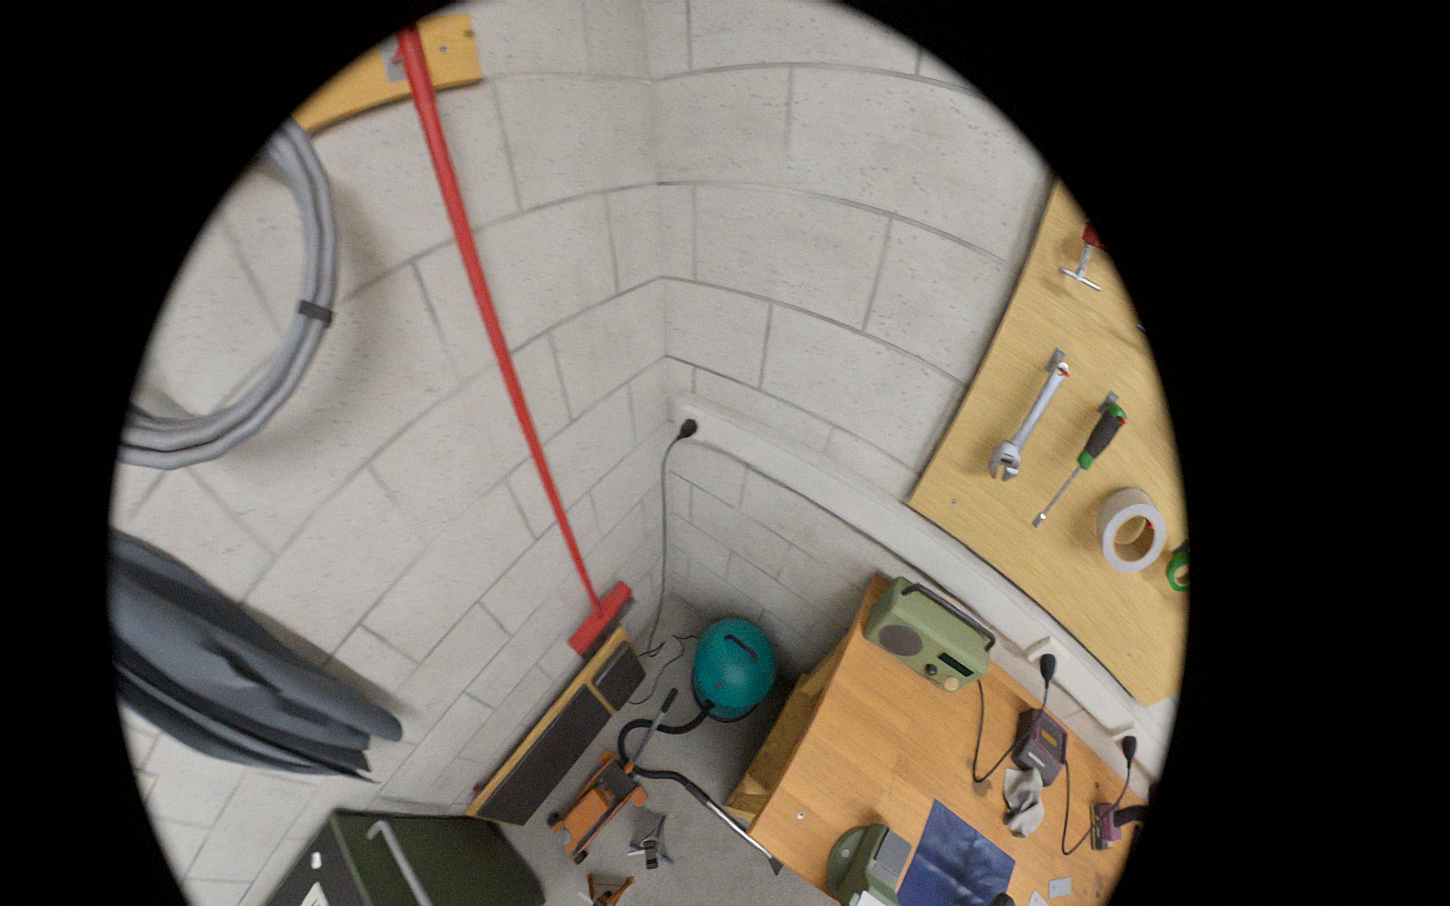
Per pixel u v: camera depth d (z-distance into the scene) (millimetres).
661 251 645
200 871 261
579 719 1329
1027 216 186
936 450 522
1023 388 316
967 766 544
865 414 595
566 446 756
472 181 312
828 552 912
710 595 1595
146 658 152
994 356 328
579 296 569
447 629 712
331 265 184
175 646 175
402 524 516
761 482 934
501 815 1156
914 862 475
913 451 562
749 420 808
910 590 593
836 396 618
